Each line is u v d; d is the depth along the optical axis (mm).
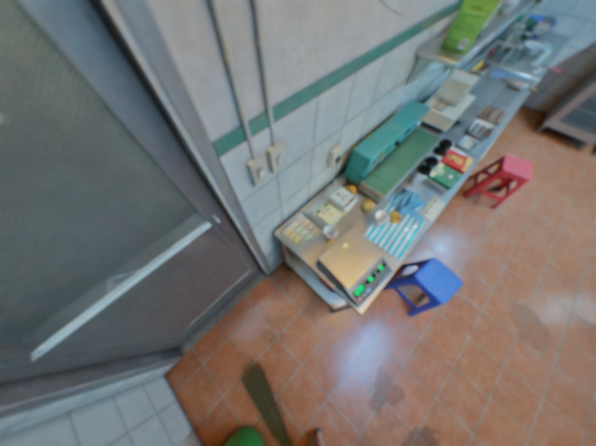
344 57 707
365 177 1290
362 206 1249
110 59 365
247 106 553
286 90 616
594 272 1835
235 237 1148
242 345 1642
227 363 1585
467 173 1402
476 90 1894
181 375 1554
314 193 1360
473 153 1494
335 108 864
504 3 1245
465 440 1331
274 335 1671
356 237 1085
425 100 1911
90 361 910
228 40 415
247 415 1430
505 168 1894
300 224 1241
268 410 1421
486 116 1686
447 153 1458
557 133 2762
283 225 1242
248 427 1382
